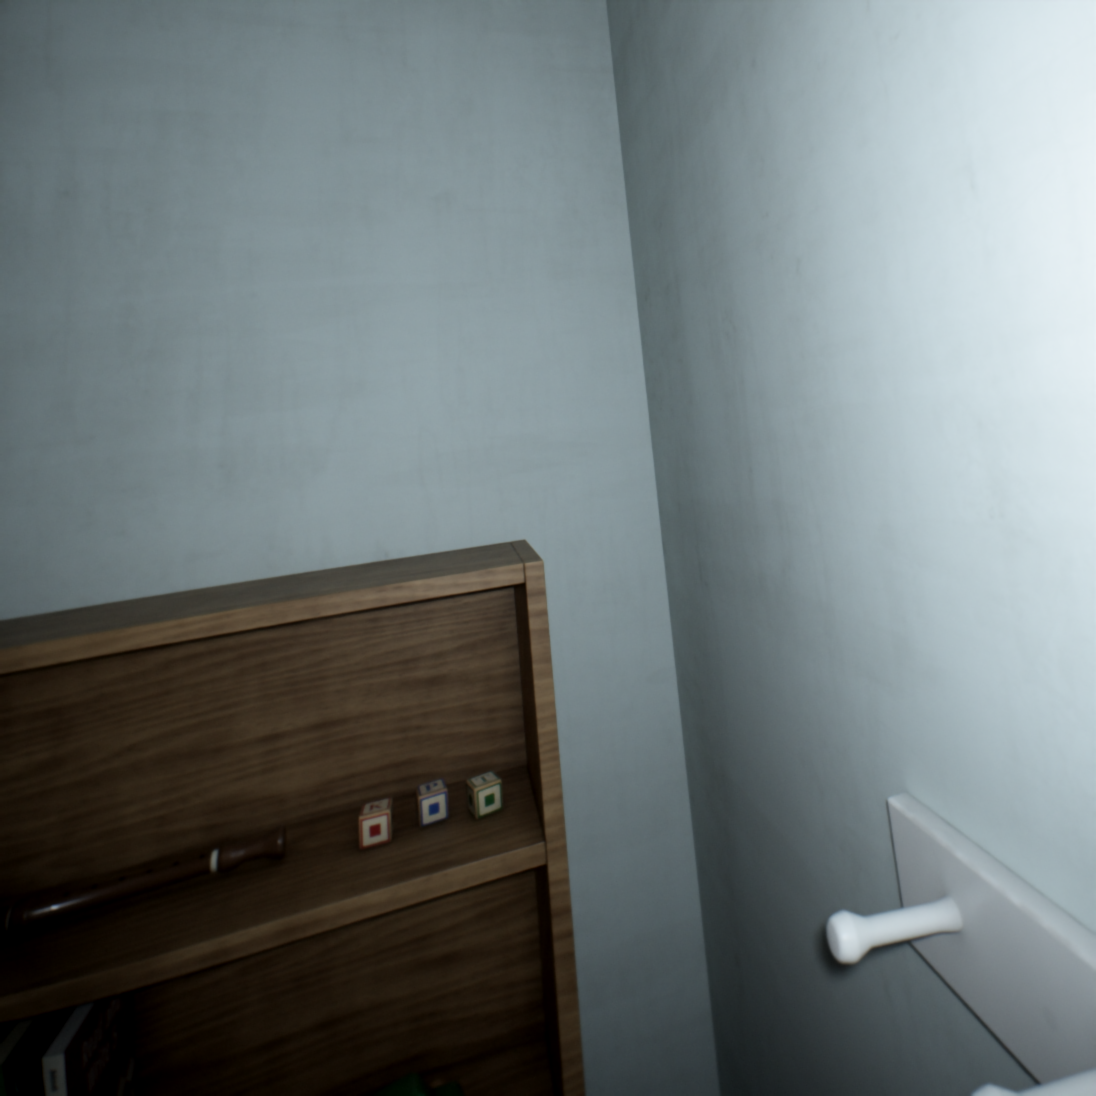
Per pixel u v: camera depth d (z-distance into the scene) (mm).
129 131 986
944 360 451
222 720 884
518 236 1121
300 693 914
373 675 942
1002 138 394
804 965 696
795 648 676
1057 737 379
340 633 940
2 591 853
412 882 736
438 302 1066
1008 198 392
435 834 820
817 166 588
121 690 861
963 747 452
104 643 699
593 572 1058
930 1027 504
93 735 845
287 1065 841
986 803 435
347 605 766
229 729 885
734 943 885
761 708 762
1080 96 344
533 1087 842
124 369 931
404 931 899
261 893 746
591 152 1184
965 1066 469
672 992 983
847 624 582
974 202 418
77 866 820
